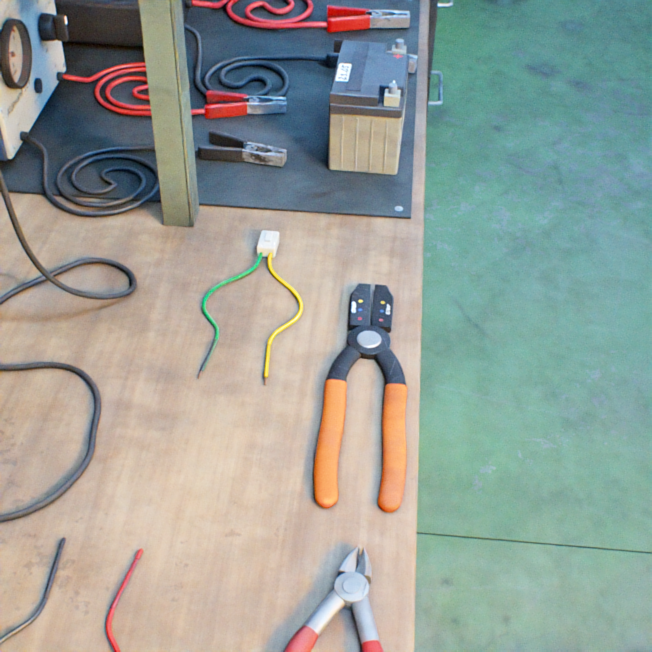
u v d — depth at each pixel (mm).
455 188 2480
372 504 673
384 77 946
